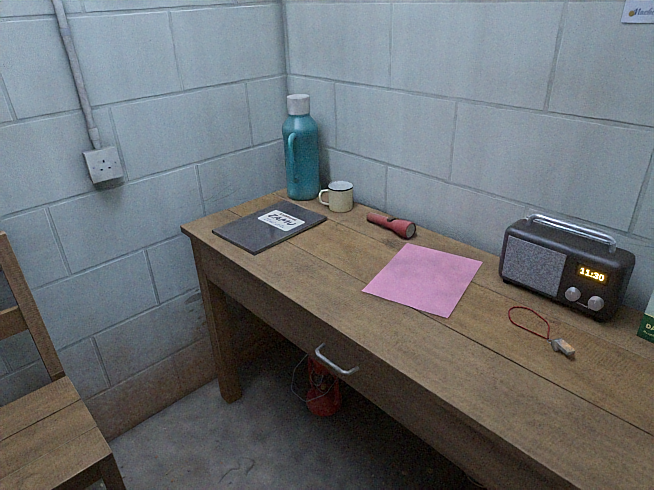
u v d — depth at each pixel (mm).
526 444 743
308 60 1561
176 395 1817
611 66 926
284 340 2124
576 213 1079
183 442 1661
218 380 1797
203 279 1539
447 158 1288
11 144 1171
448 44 1167
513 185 1171
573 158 1041
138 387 1682
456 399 829
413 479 1506
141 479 1541
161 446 1650
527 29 1017
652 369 874
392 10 1252
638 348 925
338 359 1077
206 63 1451
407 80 1296
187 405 1810
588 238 1013
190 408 1796
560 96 1015
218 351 1680
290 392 1849
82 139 1280
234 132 1602
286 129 1520
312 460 1580
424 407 902
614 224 1026
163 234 1546
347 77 1458
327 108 1574
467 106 1188
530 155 1111
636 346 930
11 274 1205
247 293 1320
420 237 1361
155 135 1416
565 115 1021
